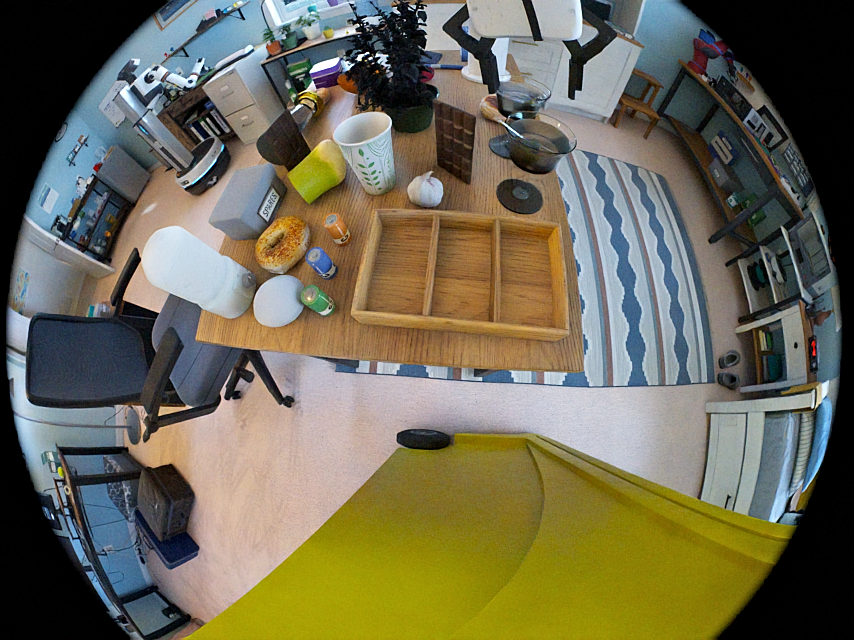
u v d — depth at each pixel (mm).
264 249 319
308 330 322
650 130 1180
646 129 1308
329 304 306
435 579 190
